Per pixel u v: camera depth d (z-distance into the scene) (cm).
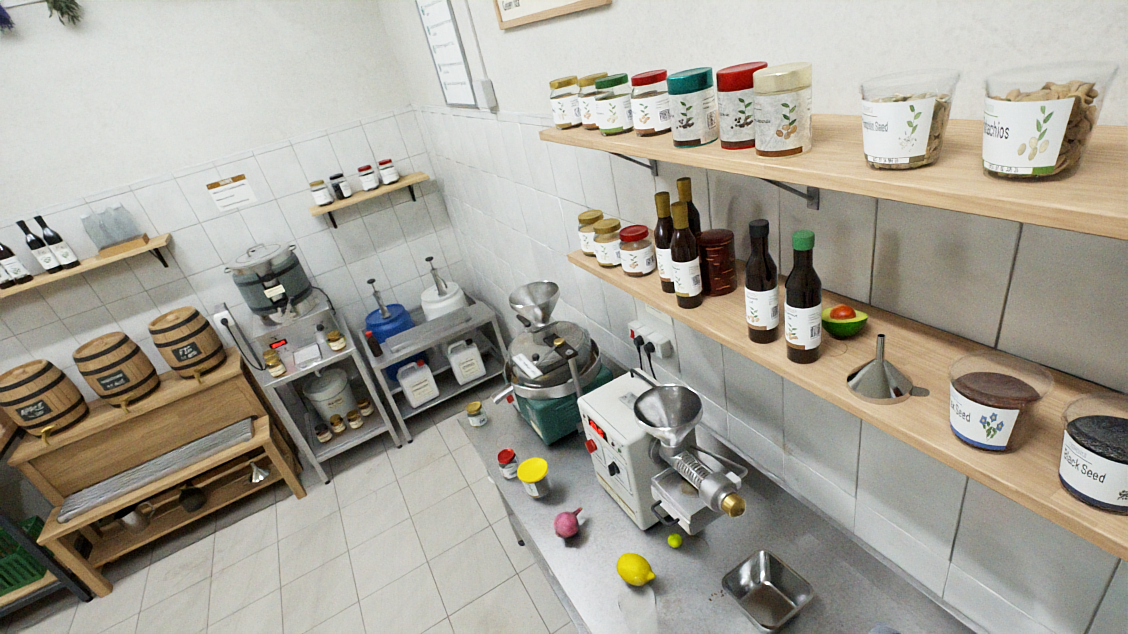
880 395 75.6
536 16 154.2
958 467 66.4
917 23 72.3
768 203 108.7
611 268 133.9
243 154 298.3
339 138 317.7
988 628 103.8
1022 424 62.2
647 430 125.2
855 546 125.7
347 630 235.3
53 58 250.9
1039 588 90.8
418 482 306.1
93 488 280.7
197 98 280.5
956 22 68.4
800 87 69.1
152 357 311.8
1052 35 61.0
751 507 150.9
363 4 300.2
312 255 333.0
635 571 134.4
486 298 365.9
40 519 289.7
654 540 148.5
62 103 257.5
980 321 81.2
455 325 329.0
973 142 63.9
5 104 248.8
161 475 280.0
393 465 323.5
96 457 282.2
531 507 167.9
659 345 166.2
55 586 271.3
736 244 122.1
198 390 291.6
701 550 142.9
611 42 131.8
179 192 290.8
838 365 85.1
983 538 96.5
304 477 331.6
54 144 261.2
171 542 307.1
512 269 284.5
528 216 231.2
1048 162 49.8
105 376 273.5
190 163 288.6
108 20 255.0
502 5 171.6
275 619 248.0
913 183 57.4
